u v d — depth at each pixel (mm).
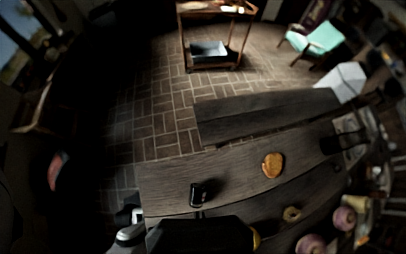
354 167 288
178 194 320
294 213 244
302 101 768
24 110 519
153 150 1128
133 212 648
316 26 1547
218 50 1421
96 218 876
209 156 354
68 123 1201
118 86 1436
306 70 1511
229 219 103
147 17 1542
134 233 366
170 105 1288
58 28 771
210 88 1350
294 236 243
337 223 190
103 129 1224
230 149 359
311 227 243
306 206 275
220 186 324
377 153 278
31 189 480
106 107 1328
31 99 603
